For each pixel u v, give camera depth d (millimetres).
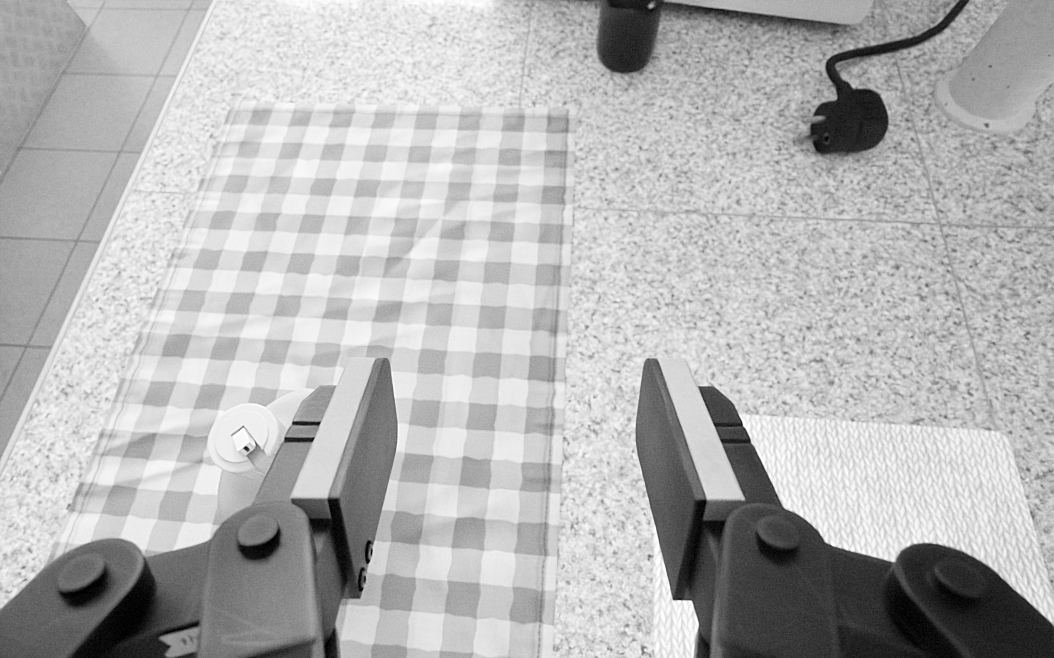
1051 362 376
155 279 435
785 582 70
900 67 491
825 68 470
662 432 100
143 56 1860
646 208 441
